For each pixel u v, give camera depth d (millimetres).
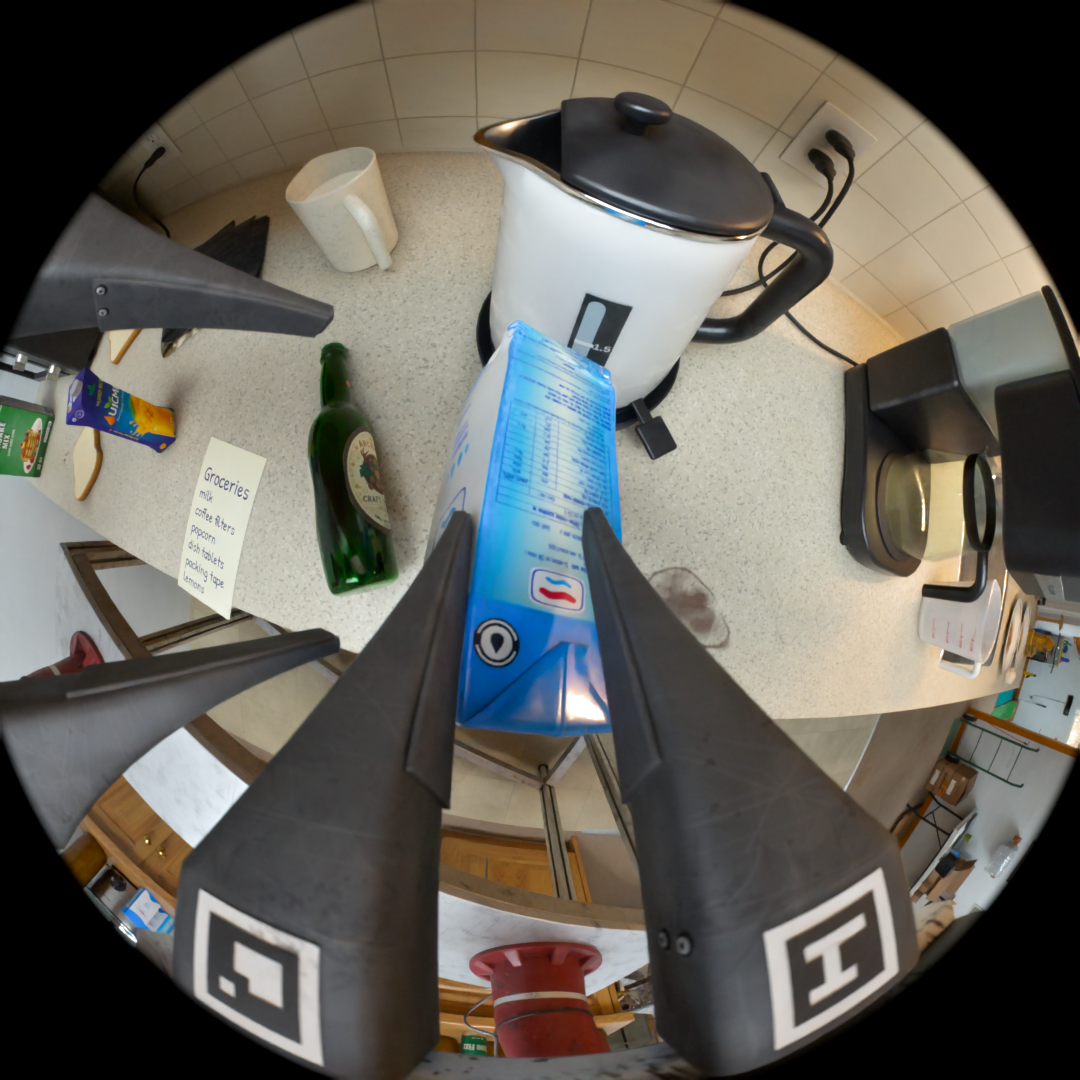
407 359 292
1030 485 90
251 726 1143
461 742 1116
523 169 96
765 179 94
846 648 347
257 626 1139
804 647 339
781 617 334
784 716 341
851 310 335
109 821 298
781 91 89
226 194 241
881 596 351
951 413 199
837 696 349
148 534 268
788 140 151
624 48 100
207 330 264
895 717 1465
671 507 318
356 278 282
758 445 324
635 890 1335
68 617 225
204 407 271
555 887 663
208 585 280
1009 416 104
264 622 1012
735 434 321
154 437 234
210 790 264
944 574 371
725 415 320
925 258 178
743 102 127
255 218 257
